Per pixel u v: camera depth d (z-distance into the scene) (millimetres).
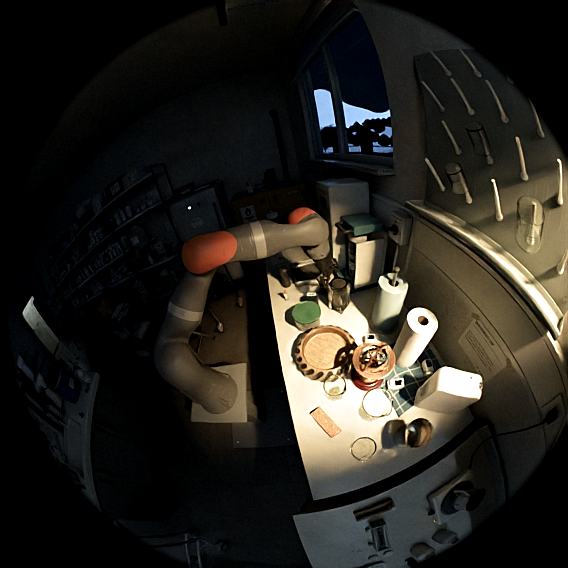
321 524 226
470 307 437
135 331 1448
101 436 438
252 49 622
